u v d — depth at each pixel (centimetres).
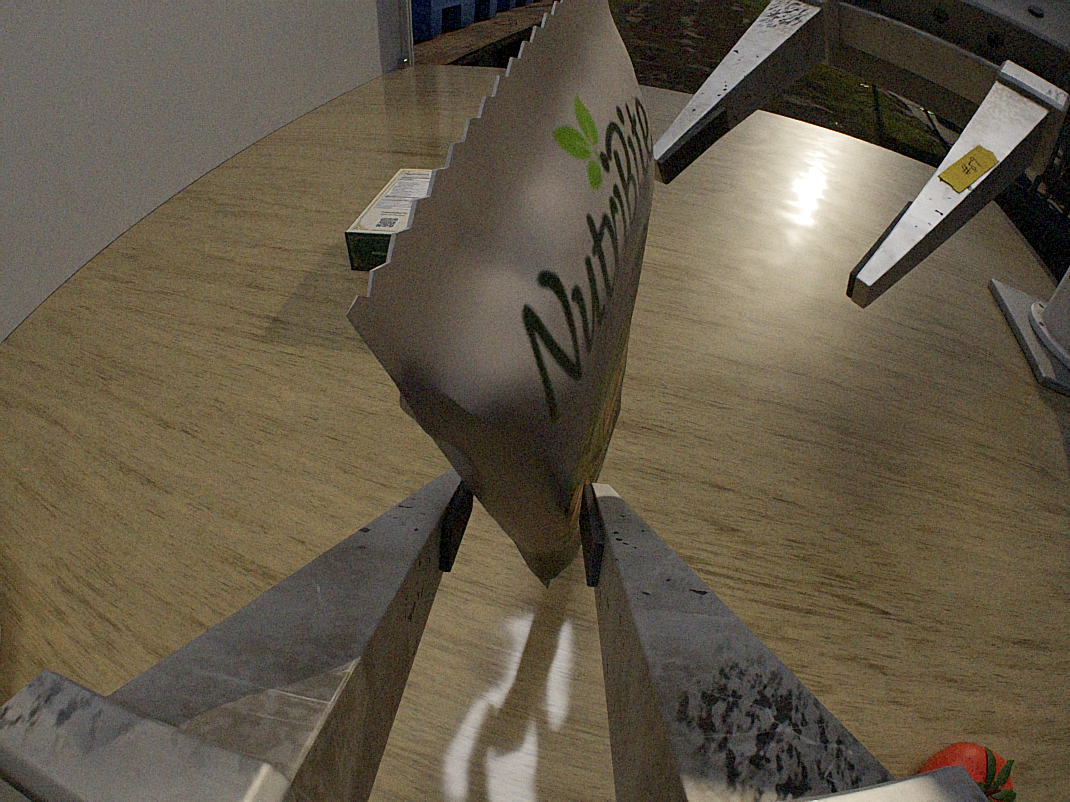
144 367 34.6
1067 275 37.1
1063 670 19.4
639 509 28.4
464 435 6.0
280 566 25.1
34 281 39.1
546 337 6.1
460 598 24.7
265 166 59.8
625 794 5.1
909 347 39.2
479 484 9.1
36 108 32.3
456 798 18.2
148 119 47.2
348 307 39.5
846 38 15.4
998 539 26.3
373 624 5.5
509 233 5.6
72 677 18.9
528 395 6.0
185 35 46.7
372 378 34.4
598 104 6.8
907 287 45.9
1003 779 13.2
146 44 42.0
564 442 7.6
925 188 10.8
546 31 5.2
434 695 21.4
